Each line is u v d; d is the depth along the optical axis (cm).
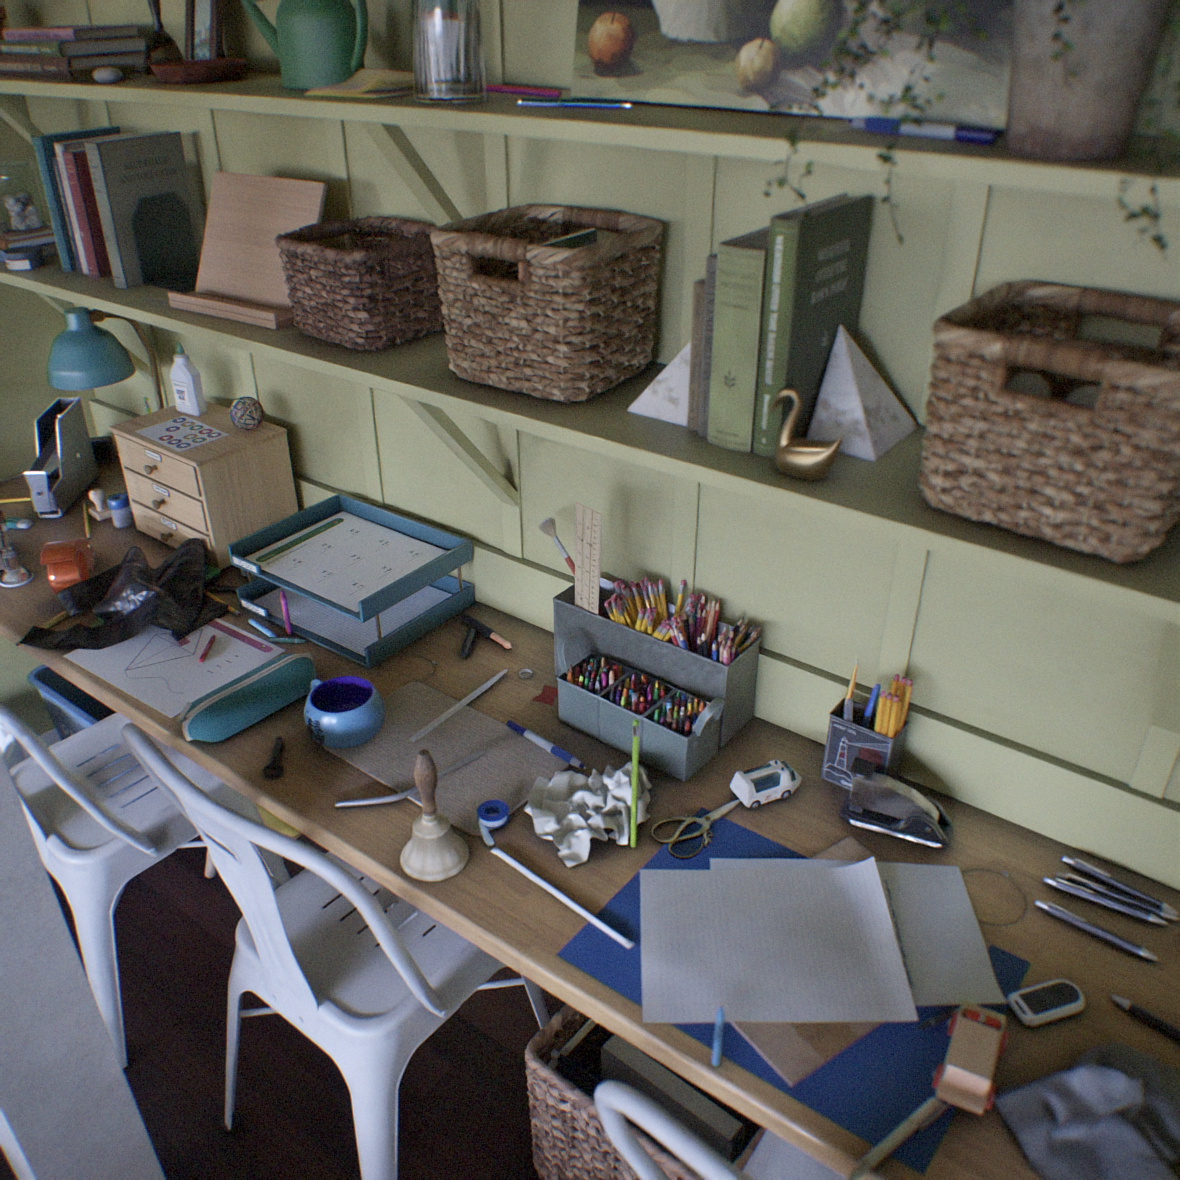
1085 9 75.0
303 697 156.2
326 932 157.7
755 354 107.5
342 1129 177.6
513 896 122.4
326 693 149.7
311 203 153.7
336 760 143.7
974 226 107.0
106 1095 144.0
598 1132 149.8
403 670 162.1
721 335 108.6
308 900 163.0
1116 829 123.8
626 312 125.7
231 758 144.1
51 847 173.8
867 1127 97.2
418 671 161.8
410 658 164.9
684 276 130.3
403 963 126.7
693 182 124.2
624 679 147.1
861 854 127.2
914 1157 94.6
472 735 147.6
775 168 118.0
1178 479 88.4
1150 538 89.3
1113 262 101.0
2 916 122.3
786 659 145.2
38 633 170.0
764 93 105.4
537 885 123.9
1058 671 122.2
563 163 134.9
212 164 176.9
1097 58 76.5
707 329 110.9
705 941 115.8
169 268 179.2
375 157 154.3
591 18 114.6
